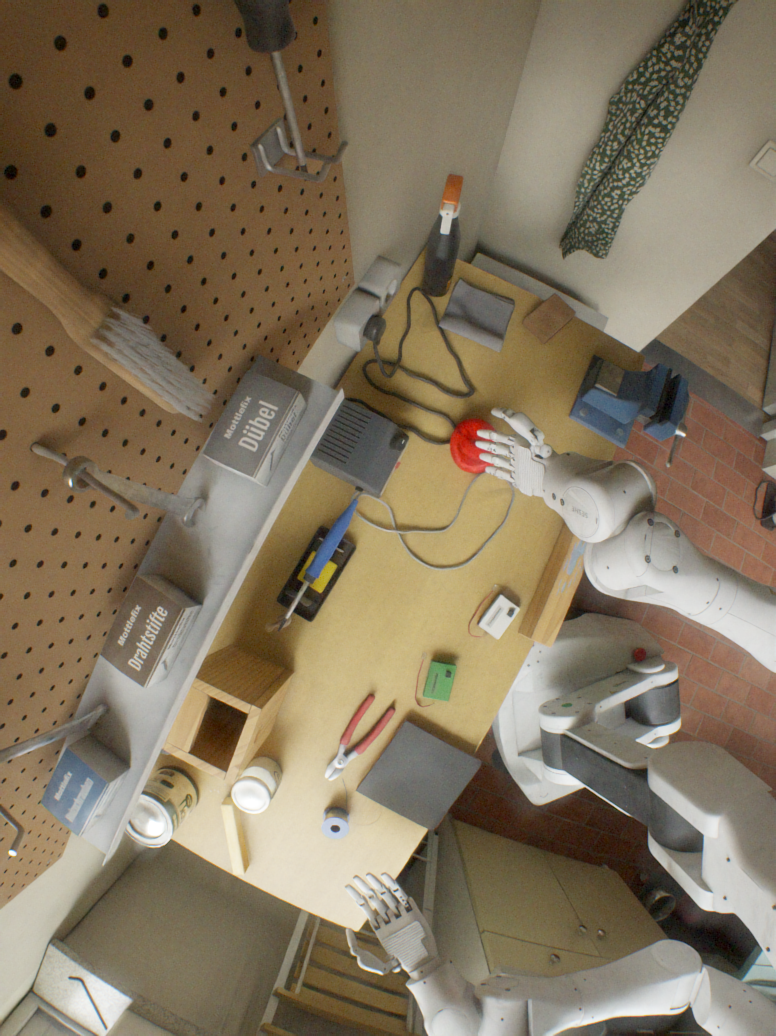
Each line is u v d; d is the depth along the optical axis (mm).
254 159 241
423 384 767
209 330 310
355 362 774
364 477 658
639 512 439
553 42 648
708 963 1149
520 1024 342
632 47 577
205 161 206
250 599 706
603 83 685
